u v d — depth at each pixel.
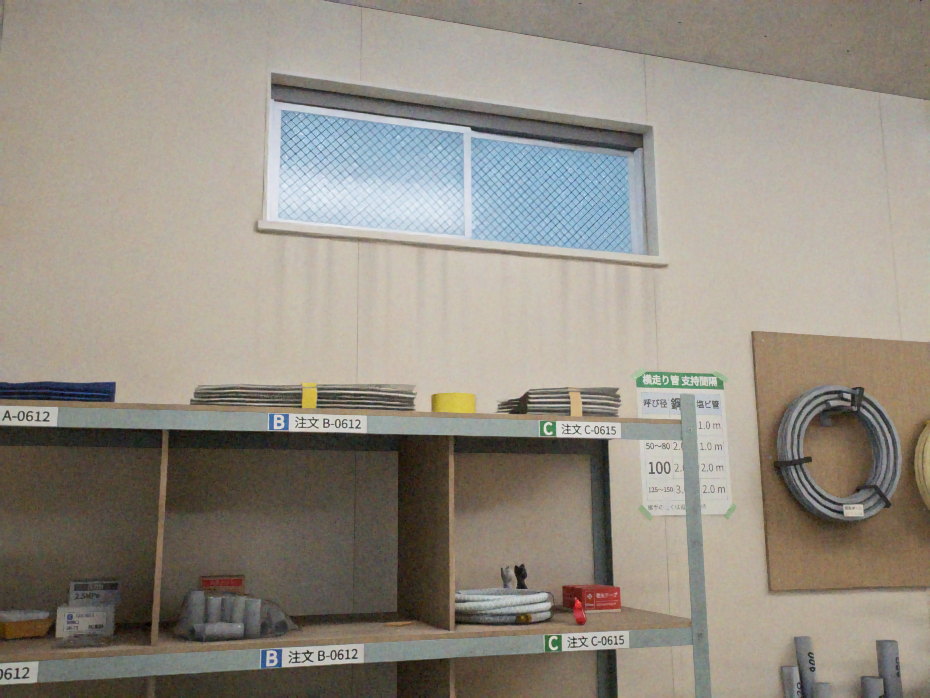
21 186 2.269
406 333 2.513
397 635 1.878
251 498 2.310
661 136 2.888
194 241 2.377
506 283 2.633
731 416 2.791
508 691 2.430
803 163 3.046
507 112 2.776
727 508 2.729
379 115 2.682
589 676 2.507
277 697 2.249
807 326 2.937
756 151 2.994
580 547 2.564
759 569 2.729
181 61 2.449
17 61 2.318
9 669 1.651
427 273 2.563
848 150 3.115
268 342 2.391
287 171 2.571
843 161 3.100
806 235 2.998
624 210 2.916
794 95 3.083
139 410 1.797
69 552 2.161
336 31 2.604
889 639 2.827
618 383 2.690
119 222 2.327
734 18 2.722
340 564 2.350
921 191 3.184
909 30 2.803
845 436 2.889
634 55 2.909
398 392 2.062
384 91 2.634
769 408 2.819
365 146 2.657
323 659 1.821
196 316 2.346
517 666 2.449
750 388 2.829
